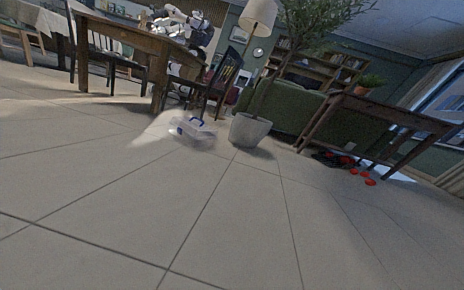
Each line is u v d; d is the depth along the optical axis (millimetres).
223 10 3517
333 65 3526
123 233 343
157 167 611
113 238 327
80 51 1174
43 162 467
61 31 1595
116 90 1795
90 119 849
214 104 3524
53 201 364
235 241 405
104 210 380
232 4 3462
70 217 342
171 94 1853
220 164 794
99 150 605
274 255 400
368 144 1647
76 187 418
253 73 3985
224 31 3700
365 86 1220
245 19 1622
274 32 3556
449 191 1791
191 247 357
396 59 3416
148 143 781
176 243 356
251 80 3816
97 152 590
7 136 528
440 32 2551
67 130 675
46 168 449
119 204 408
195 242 371
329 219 620
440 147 2255
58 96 1043
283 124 1700
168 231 377
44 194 374
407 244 614
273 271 360
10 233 286
